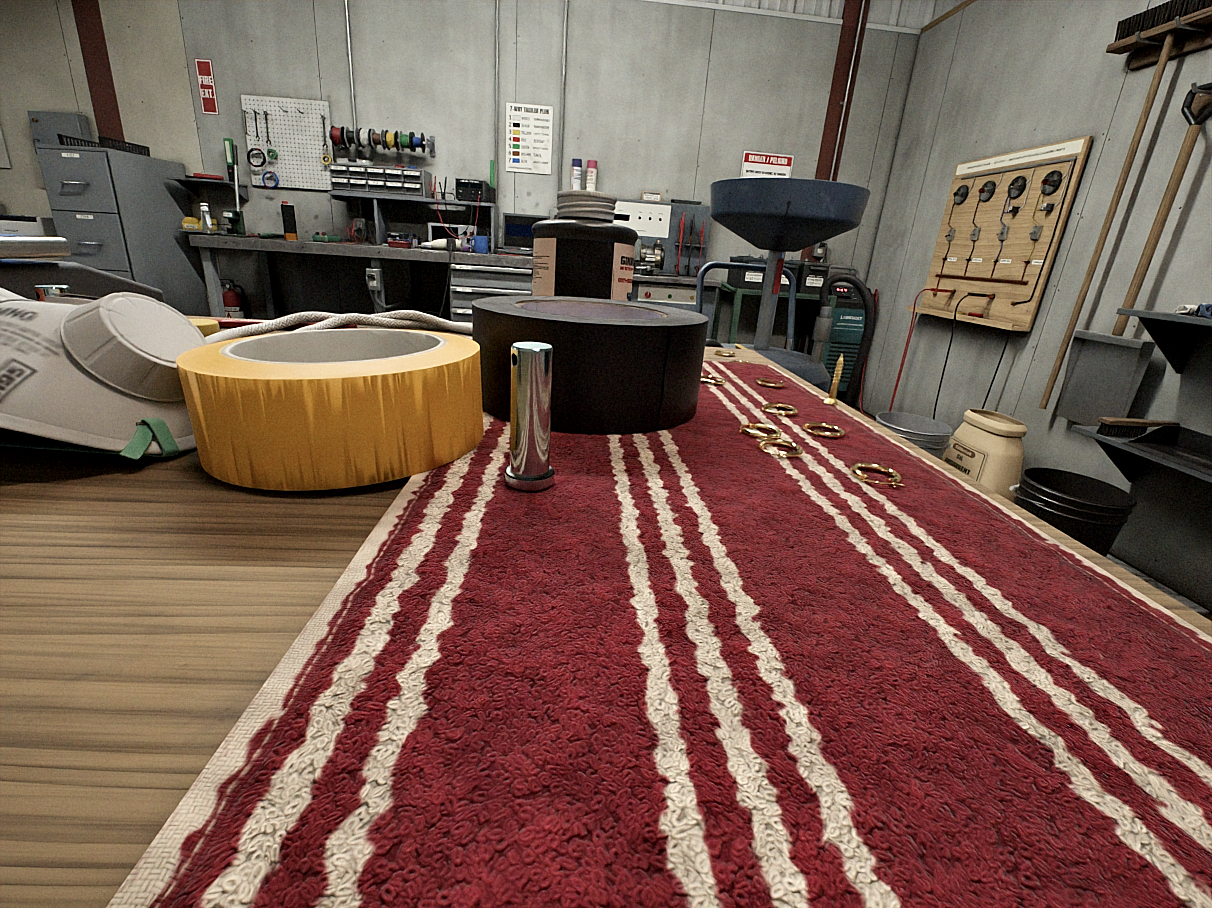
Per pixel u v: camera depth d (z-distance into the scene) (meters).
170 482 0.180
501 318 0.240
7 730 0.089
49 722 0.091
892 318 3.526
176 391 0.201
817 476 0.217
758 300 3.873
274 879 0.069
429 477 0.189
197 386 0.168
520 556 0.146
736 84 3.379
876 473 0.225
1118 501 1.693
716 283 3.207
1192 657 0.125
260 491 0.179
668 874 0.073
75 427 0.173
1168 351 1.771
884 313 3.620
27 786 0.081
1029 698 0.109
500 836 0.077
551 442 0.232
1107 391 2.003
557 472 0.202
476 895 0.069
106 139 2.845
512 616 0.123
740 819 0.081
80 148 2.777
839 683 0.110
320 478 0.174
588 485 0.193
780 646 0.119
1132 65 1.983
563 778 0.086
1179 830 0.083
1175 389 1.822
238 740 0.088
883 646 0.122
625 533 0.162
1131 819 0.085
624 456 0.223
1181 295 1.813
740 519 0.176
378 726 0.092
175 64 3.163
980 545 0.171
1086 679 0.115
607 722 0.097
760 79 3.376
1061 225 2.265
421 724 0.093
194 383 0.169
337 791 0.081
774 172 3.570
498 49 3.239
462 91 3.307
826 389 1.424
